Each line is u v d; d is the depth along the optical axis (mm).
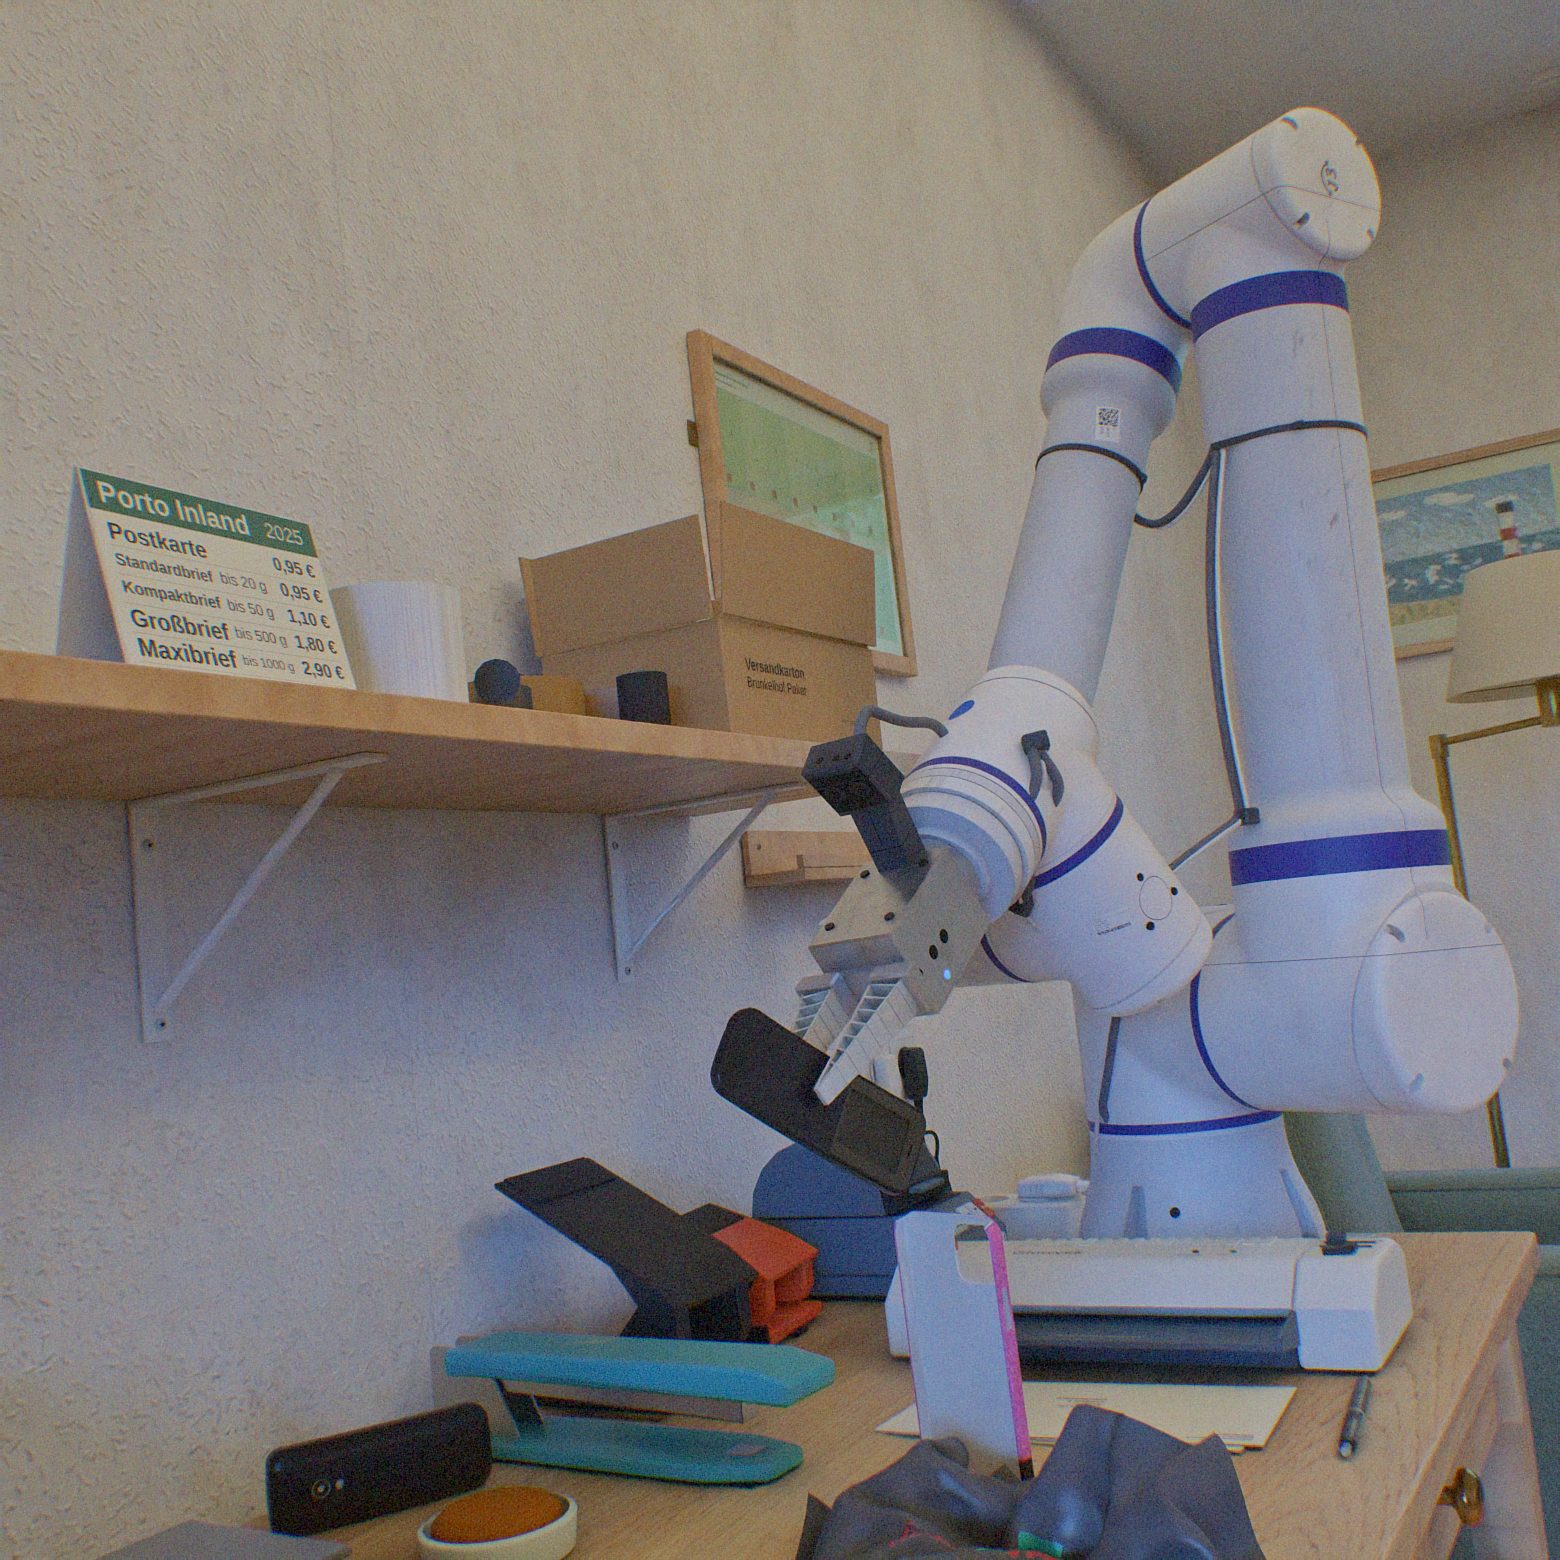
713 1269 1173
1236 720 3450
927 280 2281
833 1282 1391
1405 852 1143
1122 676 2799
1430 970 1126
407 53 1345
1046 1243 1207
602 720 1015
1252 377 1212
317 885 1125
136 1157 968
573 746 985
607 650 1289
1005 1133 2082
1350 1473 850
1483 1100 1137
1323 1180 2121
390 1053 1162
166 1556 819
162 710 724
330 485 1193
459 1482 976
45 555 975
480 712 914
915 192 2291
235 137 1161
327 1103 1104
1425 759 3504
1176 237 1269
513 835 1316
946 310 2328
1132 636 2884
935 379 2253
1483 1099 1137
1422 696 3511
